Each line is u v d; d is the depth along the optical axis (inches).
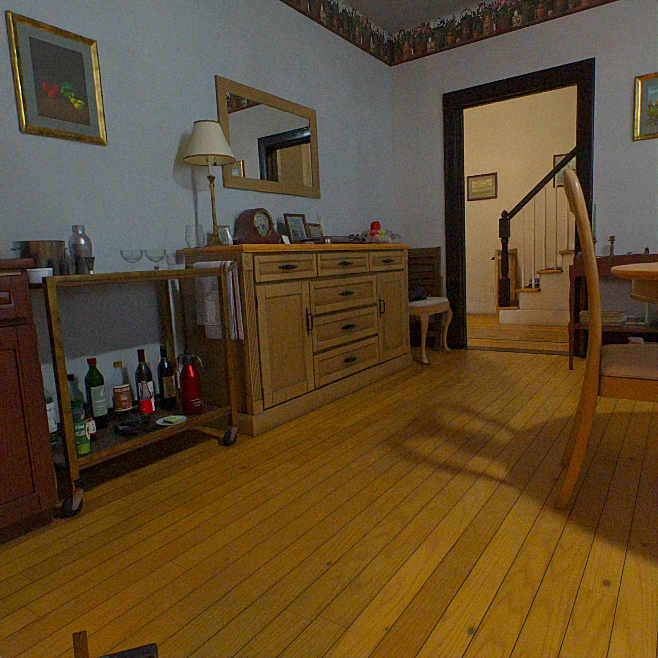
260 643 43.65
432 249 171.92
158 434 78.55
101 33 88.36
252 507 68.09
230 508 68.11
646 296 57.12
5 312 58.67
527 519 61.57
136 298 95.91
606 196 142.67
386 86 171.89
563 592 48.19
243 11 116.05
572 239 238.25
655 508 62.64
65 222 84.40
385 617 46.04
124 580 53.47
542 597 47.65
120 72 91.57
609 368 59.01
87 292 87.95
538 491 68.56
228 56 112.78
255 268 94.63
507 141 248.53
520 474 74.04
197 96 106.08
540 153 240.87
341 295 118.98
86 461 69.08
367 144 163.05
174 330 103.38
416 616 45.97
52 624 47.31
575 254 148.69
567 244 208.08
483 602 47.37
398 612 46.60
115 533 63.13
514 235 252.87
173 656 42.68
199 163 104.36
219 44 110.51
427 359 151.38
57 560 57.82
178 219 103.22
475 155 258.21
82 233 80.32
